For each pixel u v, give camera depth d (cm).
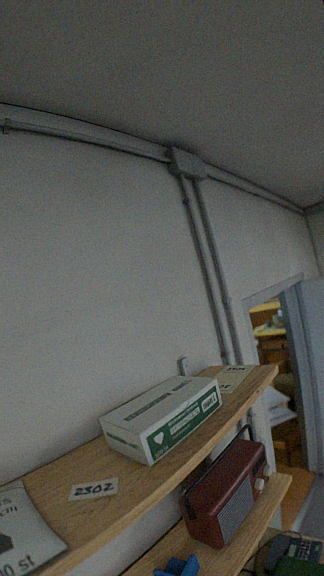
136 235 62.9
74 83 43.3
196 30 35.9
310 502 143.4
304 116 71.8
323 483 156.9
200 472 62.0
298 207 219.5
